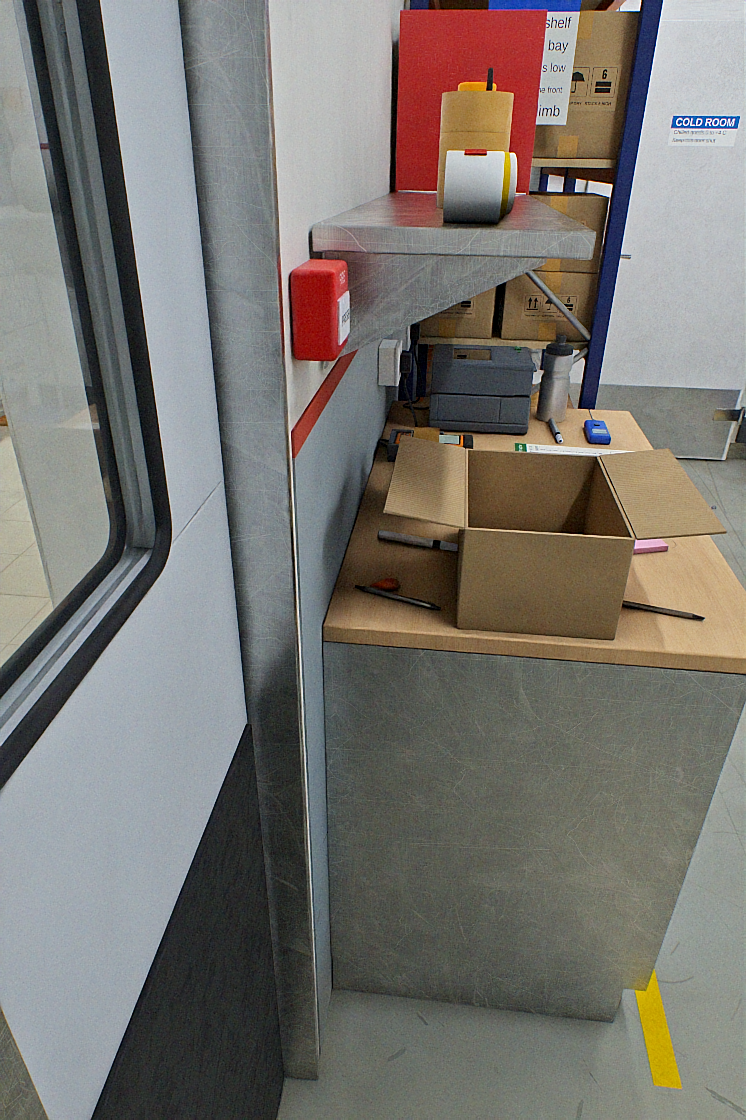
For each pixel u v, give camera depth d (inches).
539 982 53.69
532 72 55.71
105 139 17.09
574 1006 54.66
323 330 27.84
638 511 38.40
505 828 46.07
